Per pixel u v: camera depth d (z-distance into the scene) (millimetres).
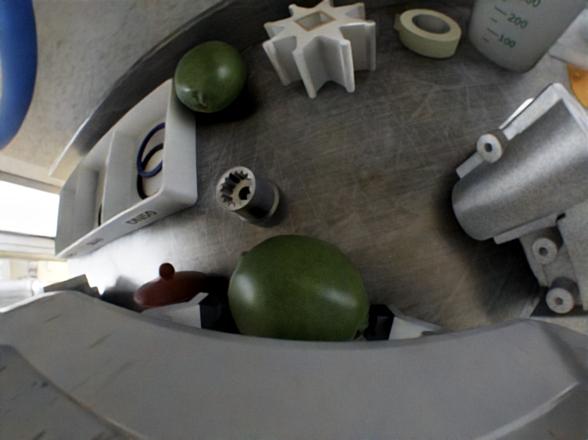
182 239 171
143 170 193
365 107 133
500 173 59
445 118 111
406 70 124
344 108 138
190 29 145
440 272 104
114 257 210
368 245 122
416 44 114
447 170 109
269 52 122
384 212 121
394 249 116
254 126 162
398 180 120
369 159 128
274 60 130
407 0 124
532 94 81
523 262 81
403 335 75
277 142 152
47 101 177
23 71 77
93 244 205
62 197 258
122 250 204
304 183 141
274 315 73
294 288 74
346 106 138
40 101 169
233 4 130
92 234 173
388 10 135
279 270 79
